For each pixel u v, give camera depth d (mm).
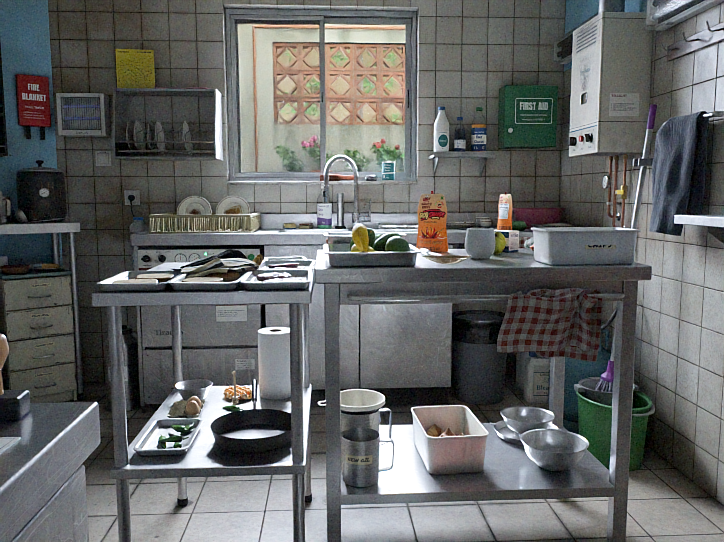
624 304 1769
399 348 3288
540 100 3655
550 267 1720
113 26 3605
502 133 3702
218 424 1831
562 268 1721
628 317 1774
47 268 3393
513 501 2328
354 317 3256
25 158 3566
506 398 3509
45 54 3585
